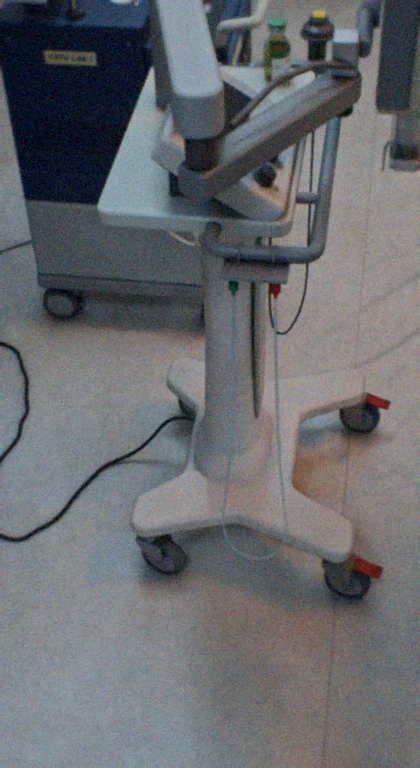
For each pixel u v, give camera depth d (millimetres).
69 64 2372
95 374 2792
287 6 4285
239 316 2026
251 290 2003
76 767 2021
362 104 3720
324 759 2015
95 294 3027
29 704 2119
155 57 1814
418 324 2886
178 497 2262
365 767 2001
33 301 3015
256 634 2214
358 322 2901
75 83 2403
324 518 2208
